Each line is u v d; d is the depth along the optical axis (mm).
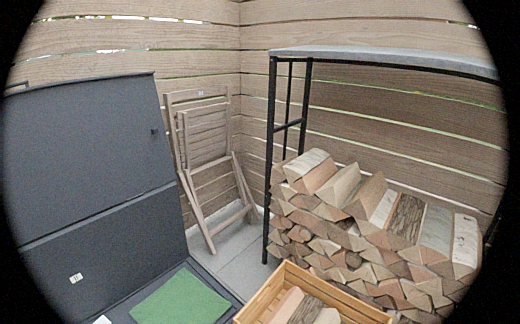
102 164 900
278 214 1160
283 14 1192
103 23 860
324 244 971
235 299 1112
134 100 970
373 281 844
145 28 999
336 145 1218
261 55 1374
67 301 829
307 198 968
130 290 1085
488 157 757
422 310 728
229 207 1868
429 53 651
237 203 1919
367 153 1115
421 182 973
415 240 720
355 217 829
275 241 1203
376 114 1031
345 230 888
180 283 1145
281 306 960
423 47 820
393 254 774
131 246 1032
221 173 1674
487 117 727
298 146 1389
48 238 746
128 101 951
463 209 870
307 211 994
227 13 1317
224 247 1477
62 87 758
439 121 859
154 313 973
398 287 769
